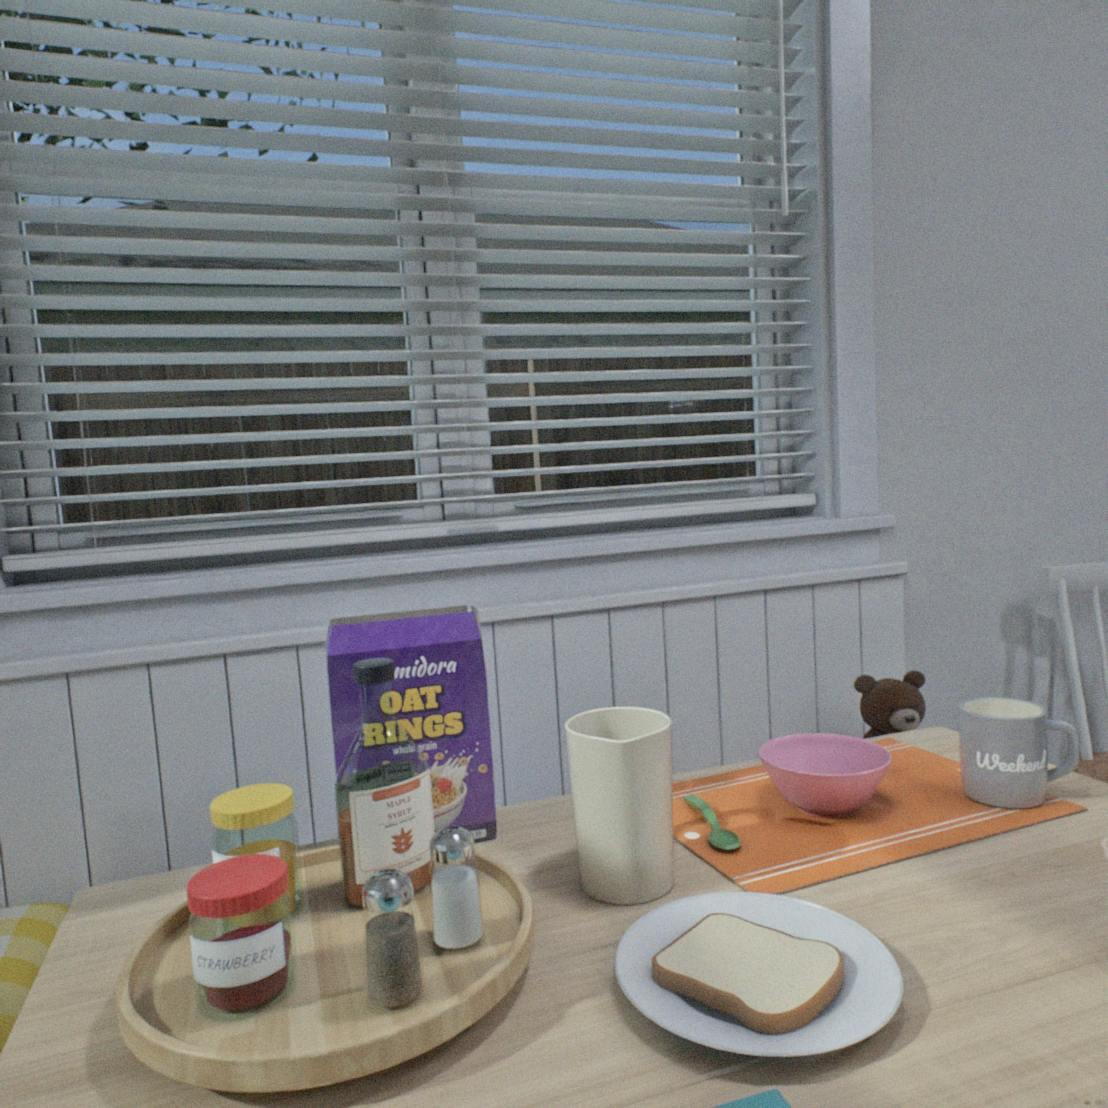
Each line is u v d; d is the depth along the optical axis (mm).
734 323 1679
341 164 1425
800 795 887
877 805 921
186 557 1395
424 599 1483
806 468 1803
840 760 968
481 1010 573
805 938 664
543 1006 616
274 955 582
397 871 581
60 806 1316
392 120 1465
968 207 1809
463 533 1536
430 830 740
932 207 1780
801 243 1753
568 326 1578
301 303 1441
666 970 608
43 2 1301
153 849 1362
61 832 1319
